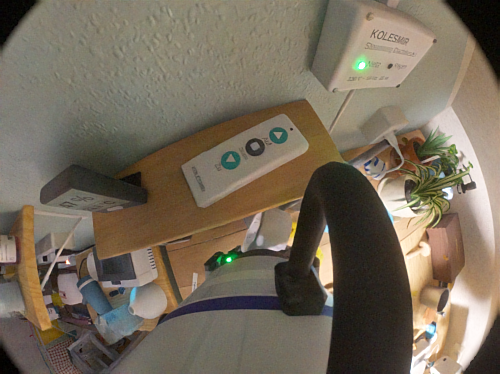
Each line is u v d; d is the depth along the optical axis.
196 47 0.072
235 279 0.057
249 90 0.126
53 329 0.518
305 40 0.080
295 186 0.137
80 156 0.110
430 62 0.076
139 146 0.145
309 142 0.143
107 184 0.097
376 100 0.175
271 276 0.057
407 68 0.069
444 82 0.106
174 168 0.155
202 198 0.127
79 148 0.101
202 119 0.146
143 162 0.163
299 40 0.080
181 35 0.061
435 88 0.131
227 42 0.075
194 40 0.067
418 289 0.320
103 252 0.149
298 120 0.149
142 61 0.067
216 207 0.142
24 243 0.087
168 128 0.140
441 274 0.270
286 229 0.229
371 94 0.159
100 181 0.090
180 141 0.161
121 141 0.125
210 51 0.078
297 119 0.149
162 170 0.157
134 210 0.153
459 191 0.185
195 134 0.160
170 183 0.153
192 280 0.400
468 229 0.222
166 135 0.148
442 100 0.175
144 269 0.355
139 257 0.354
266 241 0.221
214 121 0.156
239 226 0.413
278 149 0.127
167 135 0.149
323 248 0.374
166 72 0.082
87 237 0.402
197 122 0.148
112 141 0.119
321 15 0.058
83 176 0.074
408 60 0.059
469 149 0.183
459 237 0.238
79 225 0.274
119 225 0.152
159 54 0.067
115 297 0.414
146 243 0.144
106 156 0.133
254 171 0.127
